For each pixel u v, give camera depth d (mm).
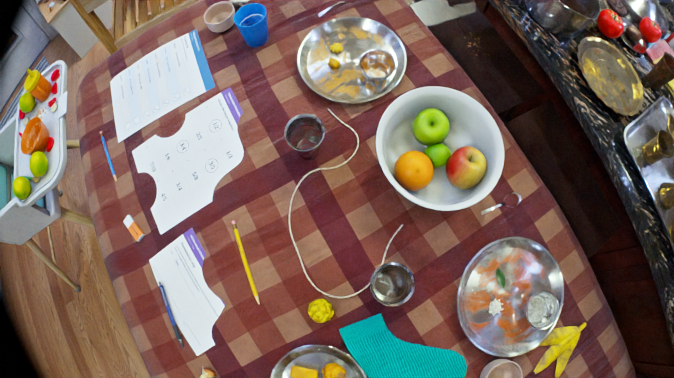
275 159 675
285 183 664
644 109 597
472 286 625
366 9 802
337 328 590
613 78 608
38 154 590
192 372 535
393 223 655
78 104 668
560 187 850
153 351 529
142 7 1155
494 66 946
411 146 698
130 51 725
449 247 647
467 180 618
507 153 708
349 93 729
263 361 560
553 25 606
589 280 632
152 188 639
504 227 661
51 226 1265
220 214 636
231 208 641
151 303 565
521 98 904
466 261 641
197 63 735
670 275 485
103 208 604
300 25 780
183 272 596
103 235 586
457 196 666
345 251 634
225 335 566
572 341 582
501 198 677
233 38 763
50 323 1102
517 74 940
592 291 625
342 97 725
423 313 608
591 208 833
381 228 651
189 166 660
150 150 664
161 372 518
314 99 722
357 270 625
